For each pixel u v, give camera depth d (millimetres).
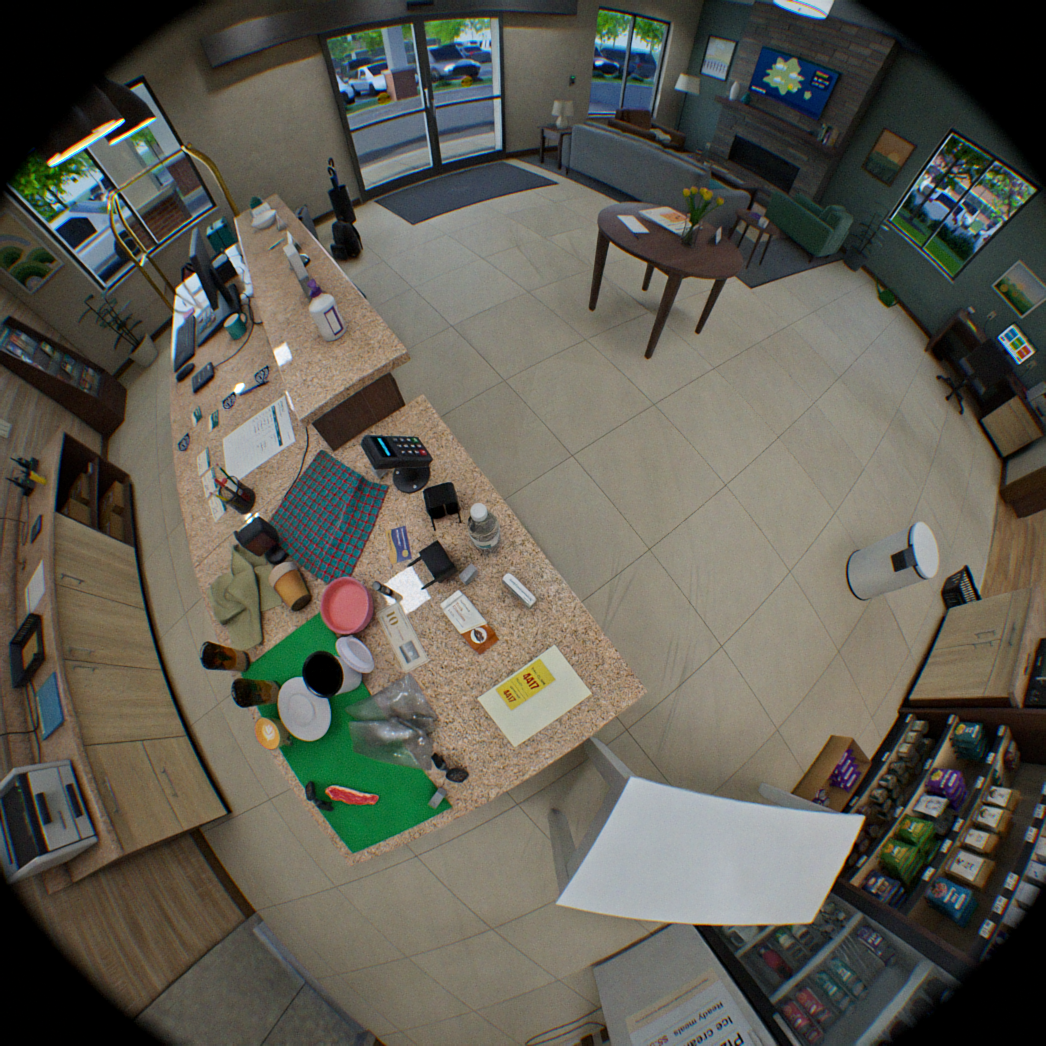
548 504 1941
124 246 1289
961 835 589
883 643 1693
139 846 654
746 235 2939
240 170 1791
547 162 3388
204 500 979
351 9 949
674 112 3321
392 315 2363
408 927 1236
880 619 1741
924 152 1319
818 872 721
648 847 824
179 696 1571
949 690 1160
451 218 2817
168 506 1942
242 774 1469
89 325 1728
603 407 2117
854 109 1444
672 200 2517
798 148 2340
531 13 1488
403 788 763
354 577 916
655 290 2470
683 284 2518
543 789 1539
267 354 1158
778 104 2016
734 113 2544
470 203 2917
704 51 2098
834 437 2123
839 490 1999
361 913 1246
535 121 2991
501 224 2756
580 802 1516
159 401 2250
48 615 802
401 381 2173
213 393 1115
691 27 1836
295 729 743
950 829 703
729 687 1670
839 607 1775
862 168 2025
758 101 2160
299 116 1664
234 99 1170
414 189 3114
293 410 1070
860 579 1701
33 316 1157
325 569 915
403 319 2346
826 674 1662
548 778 1555
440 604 896
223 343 1204
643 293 2450
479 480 993
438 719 821
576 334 2289
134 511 1932
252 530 800
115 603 1342
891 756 1320
